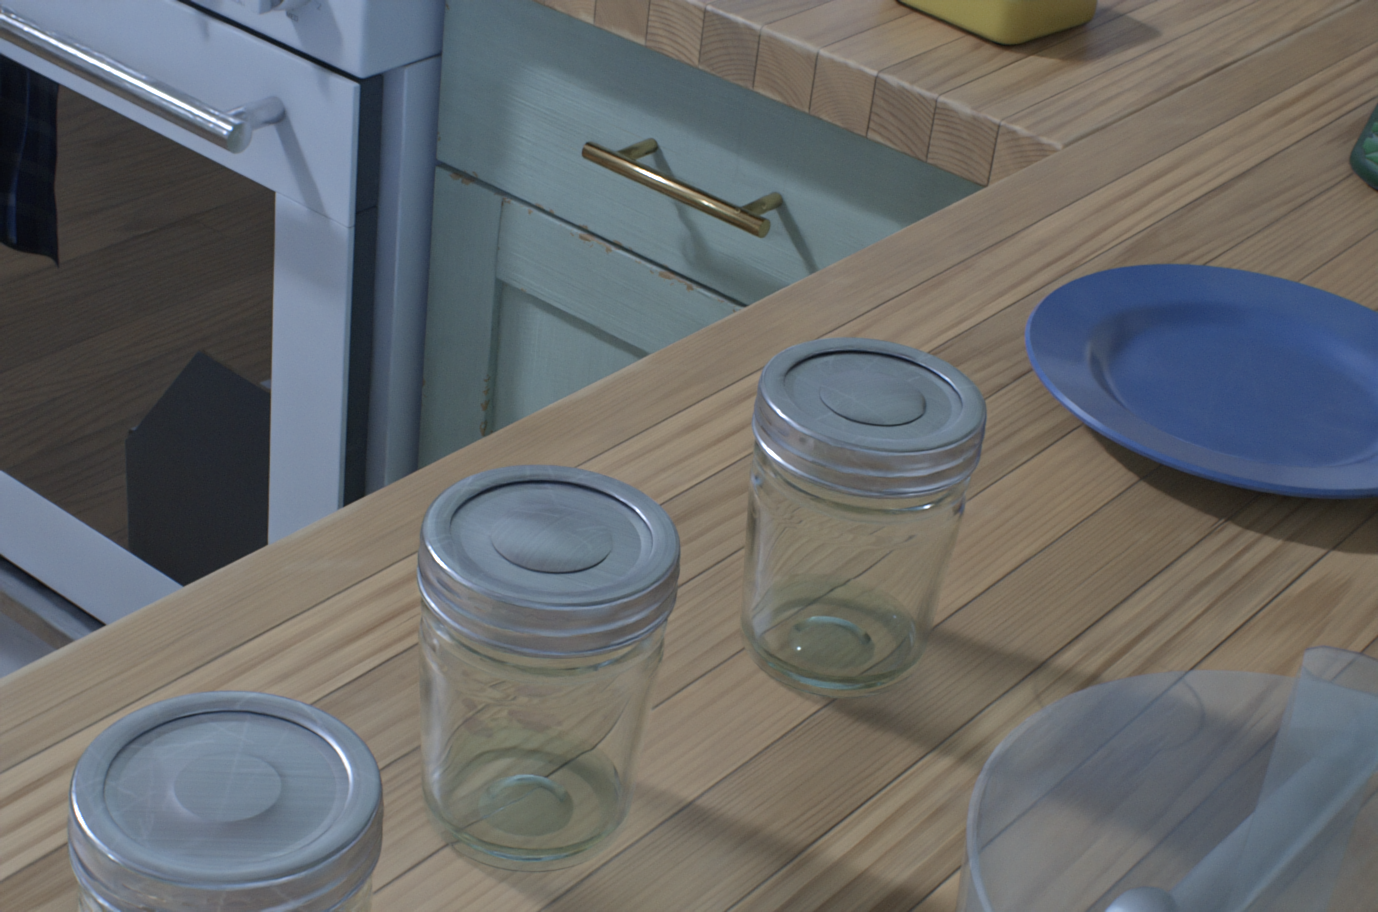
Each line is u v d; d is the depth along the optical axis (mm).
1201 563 901
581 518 694
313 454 1675
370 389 1680
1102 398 968
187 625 799
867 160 1362
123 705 759
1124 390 997
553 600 655
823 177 1387
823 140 1377
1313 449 972
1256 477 921
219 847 560
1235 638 860
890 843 742
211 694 605
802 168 1394
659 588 672
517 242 1568
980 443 769
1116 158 1222
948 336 1035
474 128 1556
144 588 1872
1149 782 783
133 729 590
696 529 883
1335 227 1178
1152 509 930
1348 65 1375
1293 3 1457
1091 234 1141
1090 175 1200
